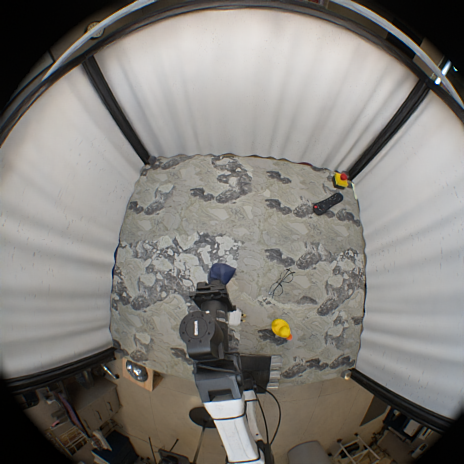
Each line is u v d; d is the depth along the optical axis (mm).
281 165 776
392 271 471
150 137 633
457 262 158
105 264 571
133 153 652
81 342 344
